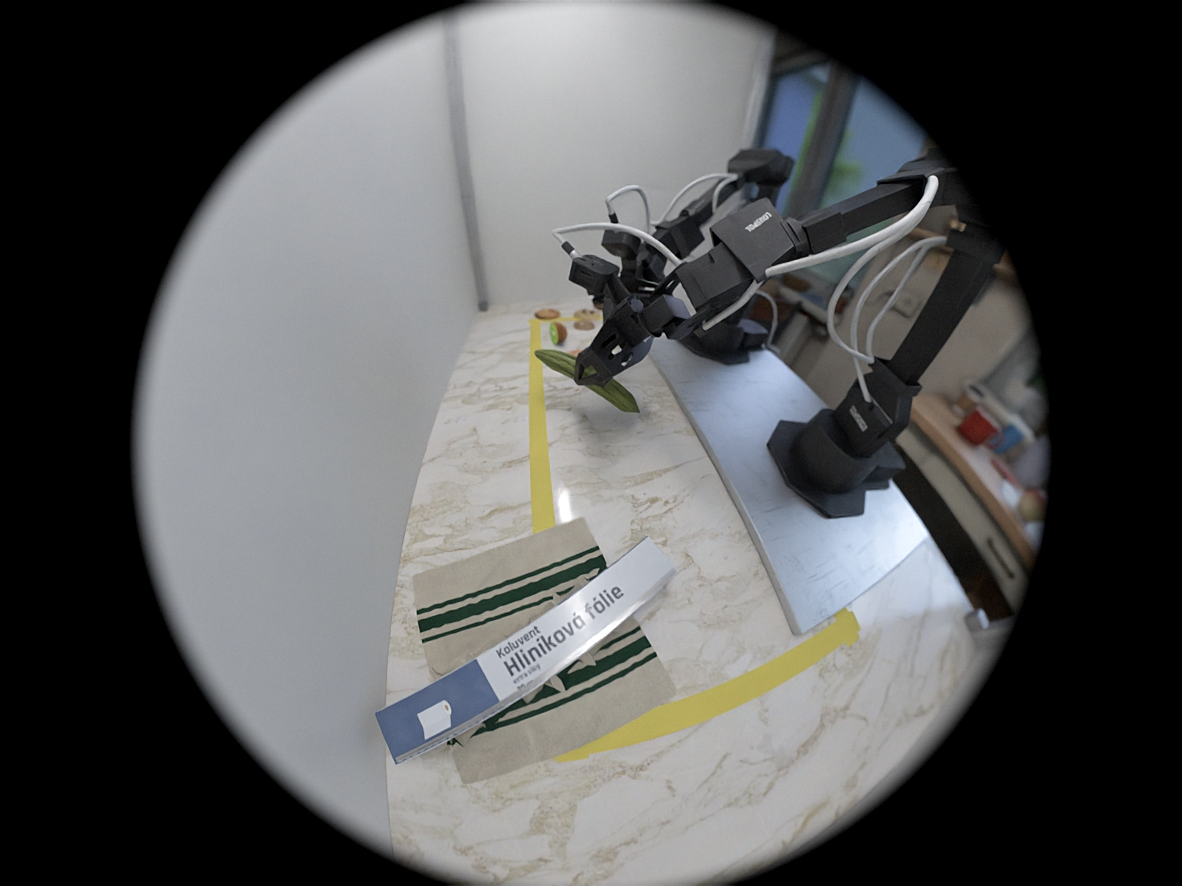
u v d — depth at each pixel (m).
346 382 0.194
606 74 0.315
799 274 1.200
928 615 0.183
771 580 0.249
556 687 0.182
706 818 0.098
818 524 0.282
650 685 0.187
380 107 0.136
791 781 0.107
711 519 0.309
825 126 0.619
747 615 0.228
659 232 0.360
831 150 0.666
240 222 0.060
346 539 0.175
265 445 0.106
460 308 0.557
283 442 0.121
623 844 0.088
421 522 0.287
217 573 0.060
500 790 0.117
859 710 0.136
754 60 0.251
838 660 0.179
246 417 0.092
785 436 0.383
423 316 0.363
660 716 0.167
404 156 0.220
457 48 0.204
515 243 0.649
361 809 0.065
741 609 0.233
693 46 0.246
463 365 0.525
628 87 0.344
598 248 0.703
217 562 0.062
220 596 0.058
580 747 0.149
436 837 0.076
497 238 0.626
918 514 0.630
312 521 0.140
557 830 0.096
